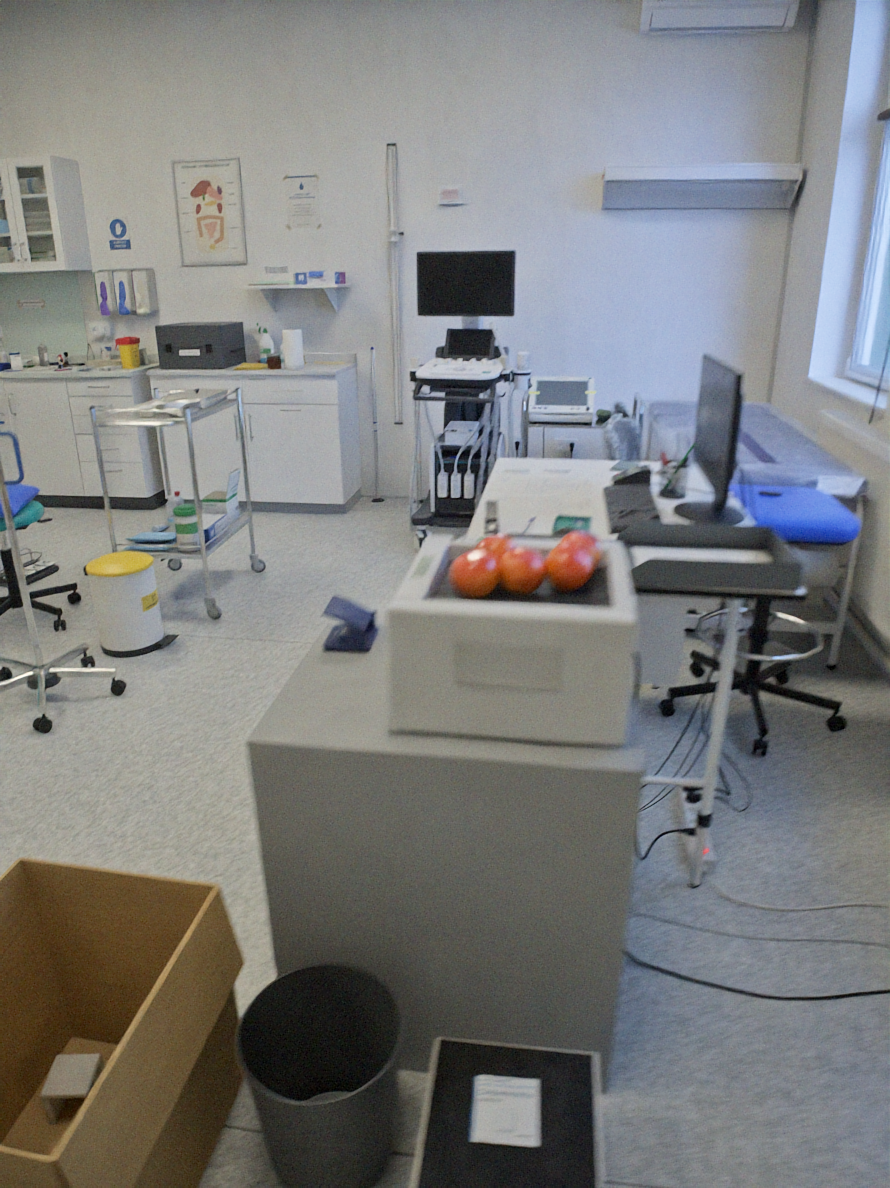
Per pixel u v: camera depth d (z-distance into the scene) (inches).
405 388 202.30
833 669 118.74
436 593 52.57
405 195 185.32
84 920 55.47
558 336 192.07
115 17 179.56
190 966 47.58
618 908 50.05
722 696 68.59
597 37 167.53
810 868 78.66
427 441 206.55
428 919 52.73
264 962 68.46
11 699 112.24
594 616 45.36
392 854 51.11
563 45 169.06
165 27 178.94
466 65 173.29
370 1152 48.61
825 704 102.26
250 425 190.57
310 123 182.41
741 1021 62.24
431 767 48.15
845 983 65.37
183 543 135.04
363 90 178.20
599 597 51.69
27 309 209.06
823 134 154.22
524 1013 54.69
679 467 86.31
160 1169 45.29
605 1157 52.38
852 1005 63.28
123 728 104.89
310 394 187.28
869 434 114.88
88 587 153.64
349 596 148.14
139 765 96.81
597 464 104.41
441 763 47.94
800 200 169.51
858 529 90.07
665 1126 54.32
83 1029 60.27
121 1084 40.09
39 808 88.72
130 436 196.05
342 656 60.44
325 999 54.44
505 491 91.48
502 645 46.44
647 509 80.82
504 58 171.69
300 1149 46.57
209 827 85.74
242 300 200.07
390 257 190.06
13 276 206.24
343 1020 54.98
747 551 70.18
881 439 111.22
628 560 68.60
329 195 187.76
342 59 176.40
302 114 181.93
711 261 180.77
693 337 187.49
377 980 52.46
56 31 182.43
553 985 53.31
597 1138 45.77
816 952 68.60
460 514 169.84
